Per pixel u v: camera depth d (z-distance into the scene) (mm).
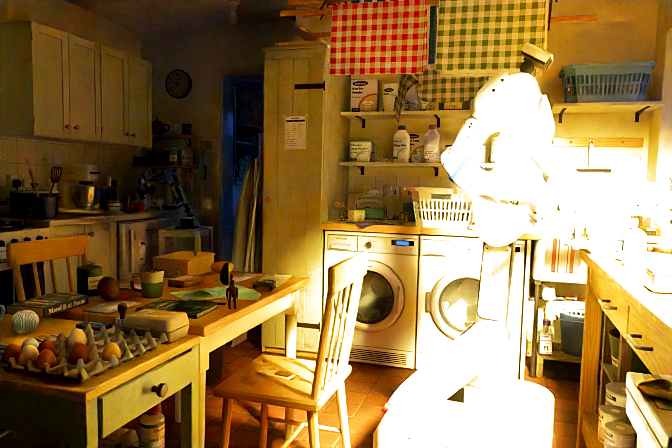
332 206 3685
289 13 2696
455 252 3243
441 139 3804
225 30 4597
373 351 3450
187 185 4770
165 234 3884
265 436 2245
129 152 4772
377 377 3264
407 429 1888
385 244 3369
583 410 2327
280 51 3507
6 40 3414
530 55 1830
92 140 3884
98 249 3634
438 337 3315
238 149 5437
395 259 3361
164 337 1423
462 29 2441
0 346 1357
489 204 1868
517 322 3166
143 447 1500
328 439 2469
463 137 1695
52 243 2291
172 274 2287
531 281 3622
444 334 3302
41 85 3448
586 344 2304
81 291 1938
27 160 3762
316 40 3422
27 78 3385
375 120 3938
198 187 4781
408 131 3871
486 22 2410
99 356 1309
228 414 1891
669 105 3158
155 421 1497
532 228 3085
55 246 2307
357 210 3639
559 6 3514
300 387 1892
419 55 2513
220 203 4723
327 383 1935
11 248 2101
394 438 1910
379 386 3123
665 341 1087
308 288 3545
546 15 2525
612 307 1653
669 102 3157
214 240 4758
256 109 5144
